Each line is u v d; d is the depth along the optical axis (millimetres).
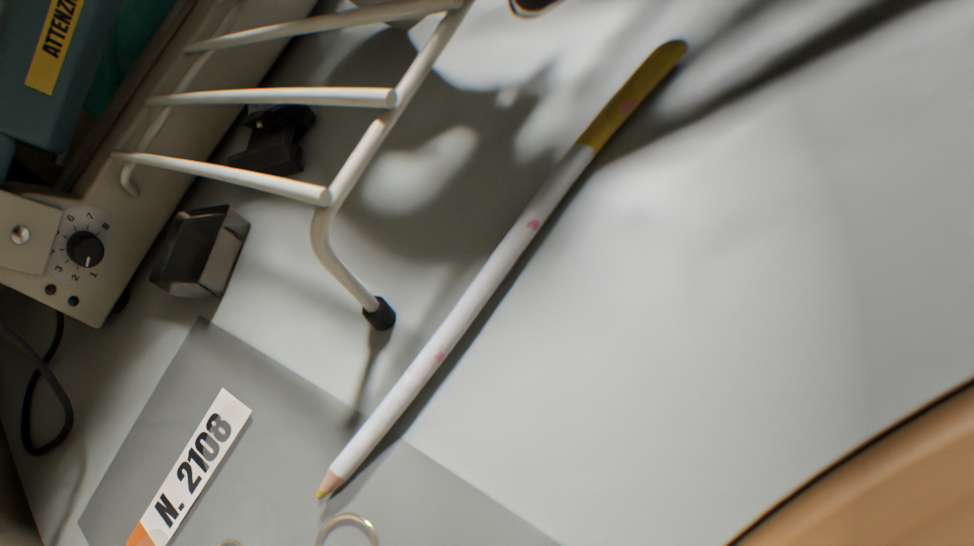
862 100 105
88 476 297
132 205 290
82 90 250
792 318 99
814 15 116
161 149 280
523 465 132
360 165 135
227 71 271
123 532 255
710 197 115
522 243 143
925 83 101
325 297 208
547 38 163
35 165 514
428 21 210
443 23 124
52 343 365
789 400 96
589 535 113
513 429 137
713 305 108
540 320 139
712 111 121
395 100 128
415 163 193
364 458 165
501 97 170
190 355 261
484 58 181
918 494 85
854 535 86
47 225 266
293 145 240
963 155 95
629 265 123
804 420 94
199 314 268
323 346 201
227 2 239
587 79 147
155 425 264
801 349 97
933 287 91
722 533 96
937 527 83
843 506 88
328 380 194
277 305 227
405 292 180
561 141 148
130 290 332
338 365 193
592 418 121
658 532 103
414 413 163
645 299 118
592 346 126
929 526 83
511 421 138
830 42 112
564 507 120
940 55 102
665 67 127
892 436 89
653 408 111
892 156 100
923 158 97
